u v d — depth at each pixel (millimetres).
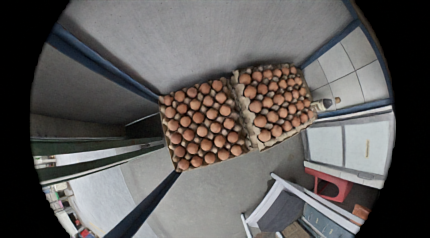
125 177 652
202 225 606
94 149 170
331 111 352
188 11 135
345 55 153
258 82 323
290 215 382
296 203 395
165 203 633
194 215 621
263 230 375
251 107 301
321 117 424
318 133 478
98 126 418
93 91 200
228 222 610
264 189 647
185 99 351
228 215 621
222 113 350
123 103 384
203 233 590
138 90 307
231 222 609
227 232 591
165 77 348
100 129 432
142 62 228
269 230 372
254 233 579
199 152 332
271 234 562
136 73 257
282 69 319
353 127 197
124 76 216
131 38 140
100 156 668
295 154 677
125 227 79
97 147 184
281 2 111
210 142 338
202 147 332
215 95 376
